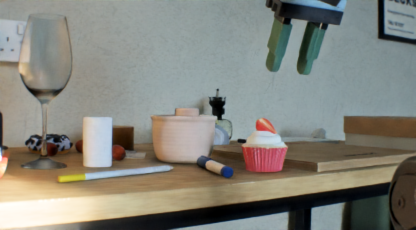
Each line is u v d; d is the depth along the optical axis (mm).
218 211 713
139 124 1310
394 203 451
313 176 777
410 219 427
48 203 543
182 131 879
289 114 1611
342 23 1748
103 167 819
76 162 872
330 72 1717
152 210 618
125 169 803
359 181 842
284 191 743
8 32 1071
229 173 730
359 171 841
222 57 1455
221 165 751
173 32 1361
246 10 1501
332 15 721
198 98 1412
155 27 1329
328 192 843
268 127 818
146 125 1322
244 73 1503
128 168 815
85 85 1223
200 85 1415
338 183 811
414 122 1091
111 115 1265
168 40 1353
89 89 1229
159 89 1341
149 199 615
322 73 1694
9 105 1118
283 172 804
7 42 1071
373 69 1854
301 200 807
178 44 1371
